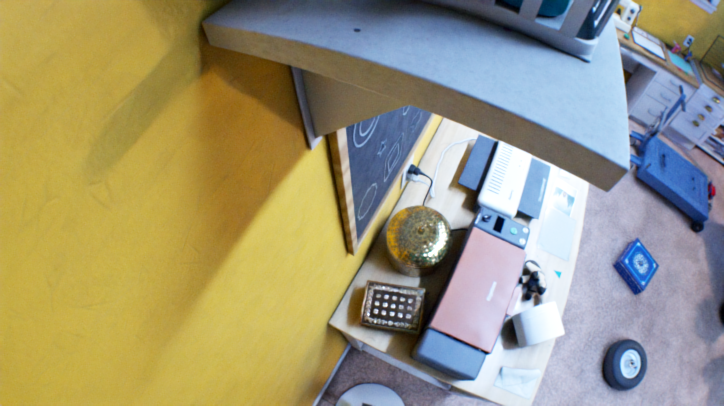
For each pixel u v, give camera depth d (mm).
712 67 1856
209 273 295
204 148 228
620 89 133
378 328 884
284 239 424
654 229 1930
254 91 252
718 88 1719
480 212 909
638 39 2005
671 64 1873
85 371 170
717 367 1318
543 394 1468
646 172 2000
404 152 824
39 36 87
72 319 153
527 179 1064
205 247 275
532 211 1002
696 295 1625
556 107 124
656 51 1939
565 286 914
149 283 220
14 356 110
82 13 102
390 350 851
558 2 147
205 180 243
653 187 2027
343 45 145
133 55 141
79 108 123
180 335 280
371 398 1507
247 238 337
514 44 147
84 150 135
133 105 155
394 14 159
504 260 831
